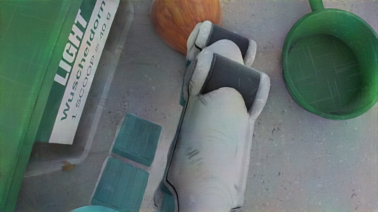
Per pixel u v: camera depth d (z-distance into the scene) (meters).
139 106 0.272
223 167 0.077
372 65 0.237
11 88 0.147
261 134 0.257
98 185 0.138
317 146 0.250
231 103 0.089
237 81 0.094
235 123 0.086
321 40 0.262
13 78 0.148
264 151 0.255
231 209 0.078
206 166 0.076
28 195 0.269
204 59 0.094
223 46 0.113
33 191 0.269
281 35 0.269
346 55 0.257
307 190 0.245
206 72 0.093
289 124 0.256
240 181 0.081
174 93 0.271
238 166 0.081
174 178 0.077
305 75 0.258
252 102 0.094
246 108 0.094
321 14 0.236
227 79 0.093
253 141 0.257
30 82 0.147
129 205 0.134
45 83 0.153
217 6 0.240
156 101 0.271
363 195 0.238
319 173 0.246
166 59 0.277
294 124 0.256
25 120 0.145
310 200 0.243
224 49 0.111
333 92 0.253
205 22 0.124
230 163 0.079
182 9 0.230
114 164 0.148
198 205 0.070
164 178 0.080
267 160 0.253
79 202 0.264
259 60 0.268
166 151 0.263
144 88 0.274
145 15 0.286
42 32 0.150
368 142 0.246
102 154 0.269
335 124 0.252
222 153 0.079
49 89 0.159
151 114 0.270
